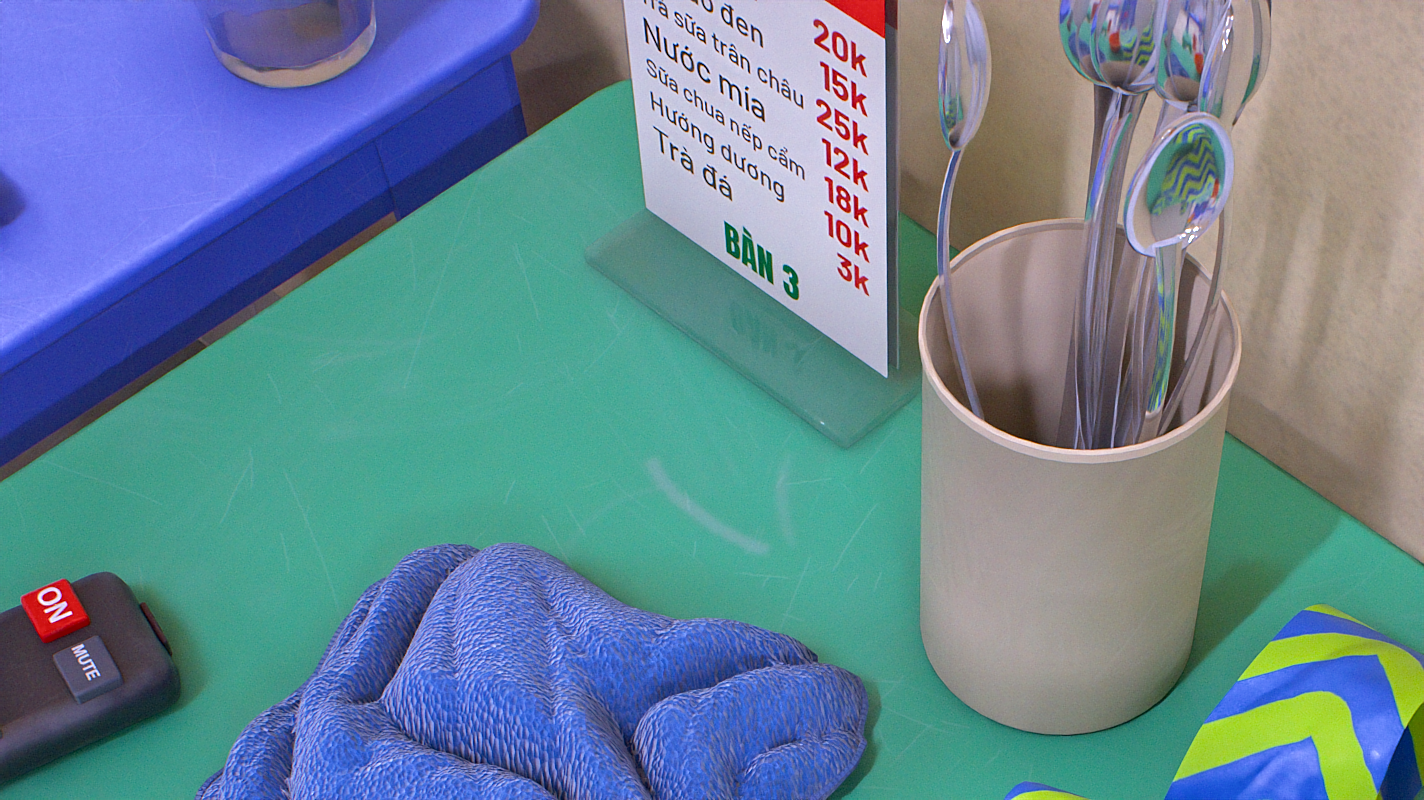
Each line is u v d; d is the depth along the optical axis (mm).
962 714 678
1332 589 708
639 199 782
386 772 616
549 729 621
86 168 779
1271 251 719
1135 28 558
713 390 740
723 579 701
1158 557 624
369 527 705
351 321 749
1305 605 704
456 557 677
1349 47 650
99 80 802
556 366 742
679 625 644
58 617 658
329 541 702
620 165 790
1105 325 634
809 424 734
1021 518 606
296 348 742
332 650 666
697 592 698
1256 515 722
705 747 630
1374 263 693
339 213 839
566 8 899
